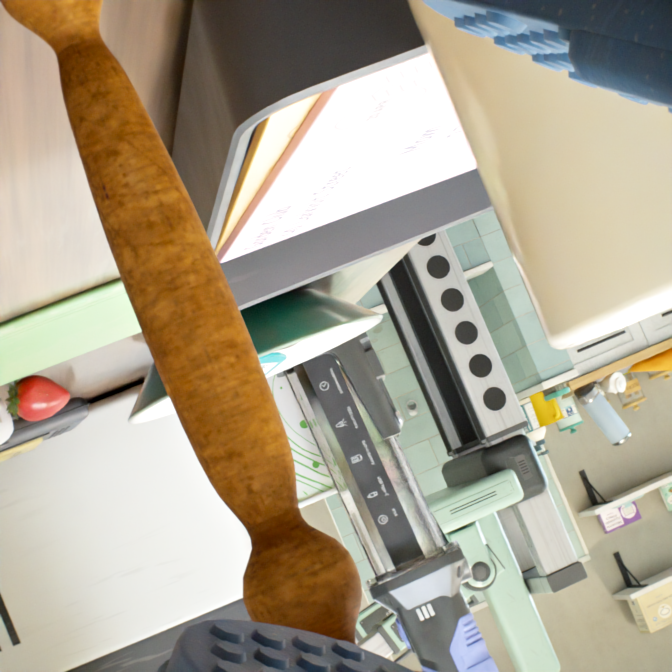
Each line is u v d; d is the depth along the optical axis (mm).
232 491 205
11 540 964
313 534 206
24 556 964
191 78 349
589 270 221
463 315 4424
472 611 6093
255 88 300
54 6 209
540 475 4371
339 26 301
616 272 217
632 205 213
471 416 4442
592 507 6195
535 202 226
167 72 378
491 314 5812
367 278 974
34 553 965
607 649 6171
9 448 901
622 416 6323
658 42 100
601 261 218
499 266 5600
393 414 1029
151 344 207
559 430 6170
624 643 6185
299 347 955
